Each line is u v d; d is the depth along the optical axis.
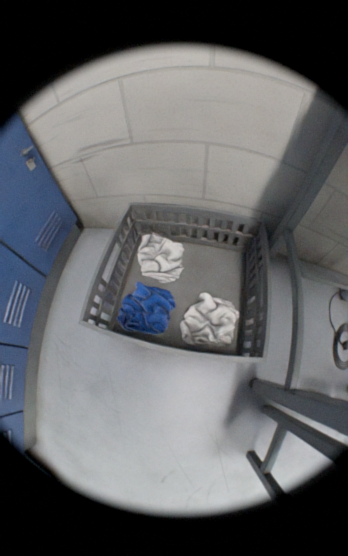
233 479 0.230
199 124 0.237
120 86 0.138
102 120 0.219
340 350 0.414
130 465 0.272
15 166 0.186
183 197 0.476
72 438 0.297
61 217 0.479
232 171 0.348
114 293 0.491
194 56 0.081
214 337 0.429
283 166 0.276
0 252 0.232
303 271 0.335
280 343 0.470
